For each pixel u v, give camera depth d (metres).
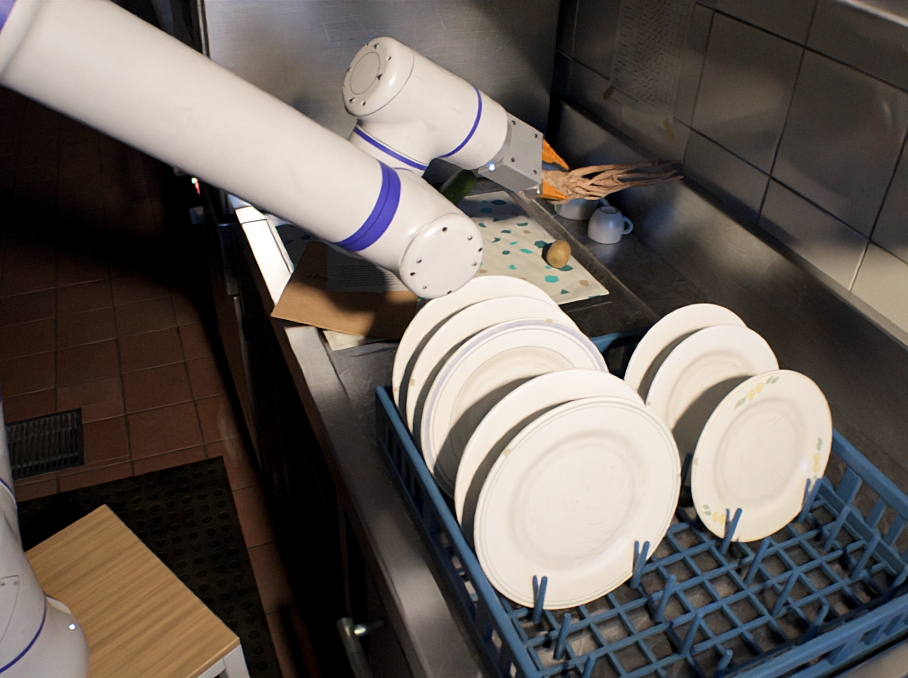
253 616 1.763
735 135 1.211
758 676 0.659
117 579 0.990
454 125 0.912
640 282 1.335
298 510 1.993
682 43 1.276
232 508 2.023
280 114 0.674
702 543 0.904
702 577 0.850
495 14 1.475
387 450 0.973
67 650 0.847
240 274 1.592
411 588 0.822
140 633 0.928
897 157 0.942
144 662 0.896
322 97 1.442
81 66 0.550
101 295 2.810
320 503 1.556
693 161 1.321
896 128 0.933
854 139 0.998
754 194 1.201
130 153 3.843
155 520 1.976
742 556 0.889
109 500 2.021
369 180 0.742
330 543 1.742
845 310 1.036
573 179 1.111
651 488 0.816
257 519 2.005
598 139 1.525
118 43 0.563
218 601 1.790
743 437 0.861
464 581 0.853
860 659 0.767
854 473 0.897
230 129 0.637
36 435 2.227
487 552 0.753
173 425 2.275
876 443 1.025
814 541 0.909
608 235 1.426
